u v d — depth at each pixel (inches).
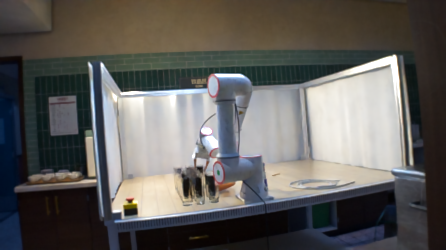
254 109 115.35
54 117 127.16
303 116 116.73
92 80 60.11
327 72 155.86
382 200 129.73
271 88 114.50
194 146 109.43
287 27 152.69
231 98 58.88
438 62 15.42
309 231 111.61
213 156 68.20
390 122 74.48
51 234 100.90
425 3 15.84
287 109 117.97
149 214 56.40
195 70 141.34
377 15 165.62
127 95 103.73
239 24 147.34
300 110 117.86
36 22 116.49
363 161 86.72
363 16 163.37
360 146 87.83
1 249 132.52
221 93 58.57
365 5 164.17
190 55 141.53
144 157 105.72
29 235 99.26
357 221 126.45
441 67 15.27
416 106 167.99
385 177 69.09
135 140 105.84
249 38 148.03
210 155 67.57
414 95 168.06
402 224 31.33
